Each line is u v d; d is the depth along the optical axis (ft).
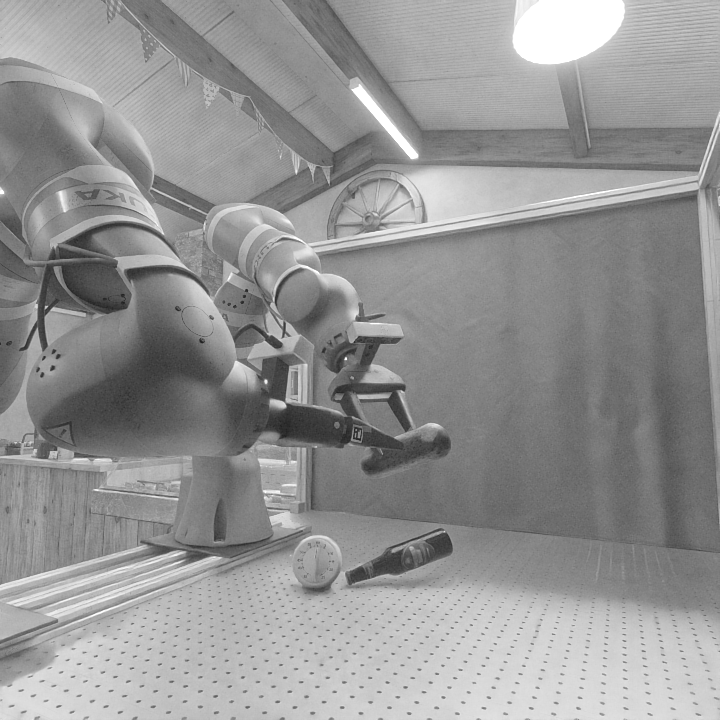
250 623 2.749
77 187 1.697
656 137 12.660
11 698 2.019
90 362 1.338
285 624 2.737
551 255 5.040
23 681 2.147
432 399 5.489
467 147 15.007
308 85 14.140
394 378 2.730
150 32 10.818
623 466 4.580
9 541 10.680
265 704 1.984
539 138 14.031
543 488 4.882
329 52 11.294
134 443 1.410
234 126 15.045
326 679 2.173
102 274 1.606
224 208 3.705
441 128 15.340
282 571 3.655
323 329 2.809
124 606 2.924
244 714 1.918
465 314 5.417
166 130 14.594
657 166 12.709
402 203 15.946
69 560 9.697
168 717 1.897
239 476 4.069
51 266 1.548
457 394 5.362
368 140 16.666
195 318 1.429
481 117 14.149
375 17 10.994
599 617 2.848
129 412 1.347
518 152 14.271
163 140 14.948
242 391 1.629
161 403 1.368
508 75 11.954
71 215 1.630
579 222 4.969
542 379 4.982
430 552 3.454
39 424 1.361
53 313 21.740
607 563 3.882
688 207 4.559
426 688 2.105
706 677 2.201
